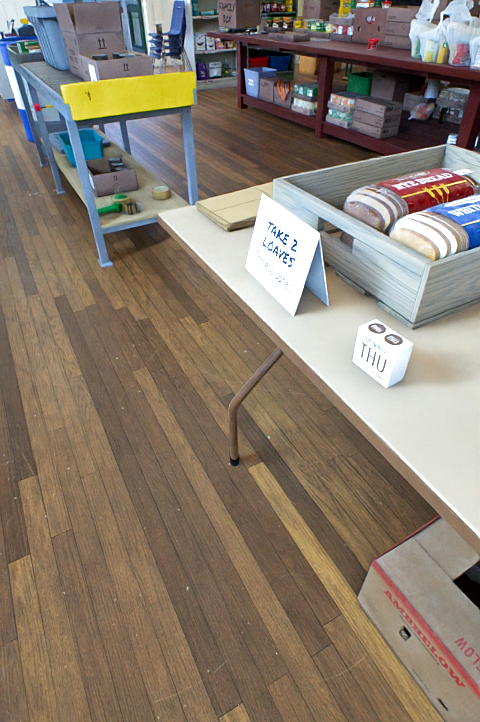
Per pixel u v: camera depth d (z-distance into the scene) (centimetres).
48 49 254.4
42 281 226.4
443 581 86.6
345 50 323.5
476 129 287.4
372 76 489.2
